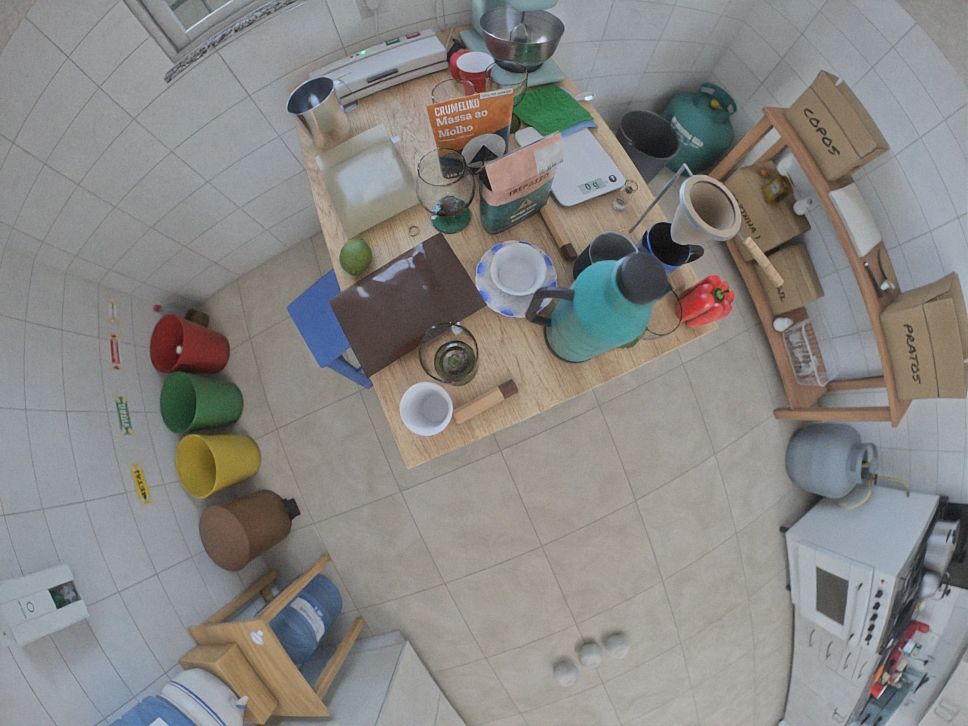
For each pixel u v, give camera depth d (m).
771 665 1.248
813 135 0.655
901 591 0.470
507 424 0.607
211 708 0.451
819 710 0.726
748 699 1.226
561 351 0.560
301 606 1.044
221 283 1.358
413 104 0.659
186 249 1.024
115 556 0.580
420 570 1.315
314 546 1.317
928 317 0.442
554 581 1.313
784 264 1.095
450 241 0.632
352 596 1.301
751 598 1.295
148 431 0.947
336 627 1.287
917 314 0.494
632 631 1.291
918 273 0.560
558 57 0.924
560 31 0.548
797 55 0.589
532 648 1.286
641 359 0.617
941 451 0.533
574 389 0.612
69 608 0.251
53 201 0.346
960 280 0.314
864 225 0.679
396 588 1.307
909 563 0.479
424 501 1.337
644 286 0.312
